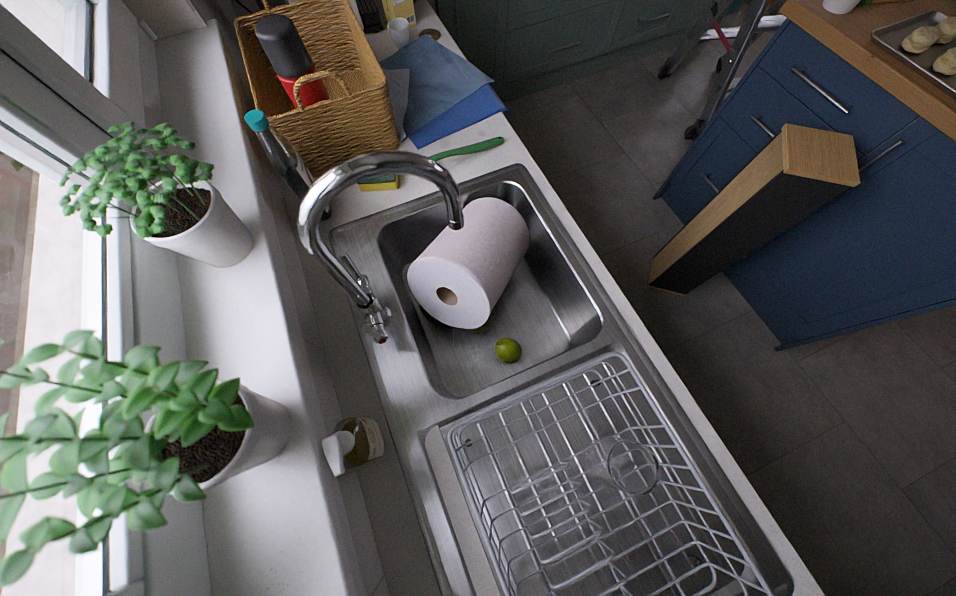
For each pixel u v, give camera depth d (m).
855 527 1.249
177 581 0.312
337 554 0.352
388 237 0.746
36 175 0.558
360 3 0.978
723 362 1.492
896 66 0.869
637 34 2.058
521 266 0.861
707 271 1.390
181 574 0.318
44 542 0.179
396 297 0.646
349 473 0.504
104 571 0.282
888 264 1.040
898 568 1.200
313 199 0.317
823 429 1.379
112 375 0.236
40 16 0.609
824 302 1.249
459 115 0.830
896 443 1.354
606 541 0.495
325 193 0.313
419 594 0.473
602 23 1.902
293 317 0.524
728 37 1.903
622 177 1.901
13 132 0.357
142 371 0.253
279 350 0.436
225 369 0.428
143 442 0.255
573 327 0.753
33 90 0.373
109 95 0.465
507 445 0.524
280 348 0.437
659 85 2.184
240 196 0.535
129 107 0.495
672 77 2.211
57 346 0.203
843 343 1.513
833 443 1.358
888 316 1.092
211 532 0.361
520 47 1.828
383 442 0.536
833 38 0.943
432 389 0.579
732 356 1.501
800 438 1.368
